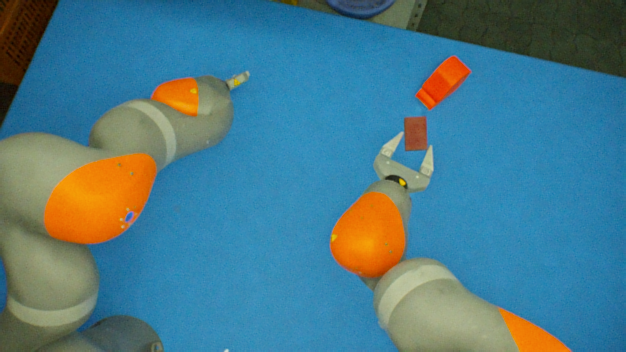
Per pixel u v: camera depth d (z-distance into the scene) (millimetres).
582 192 1448
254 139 1463
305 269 1355
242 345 1291
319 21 1591
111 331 1140
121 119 825
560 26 2468
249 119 1481
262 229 1384
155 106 888
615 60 2421
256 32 1571
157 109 885
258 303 1324
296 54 1552
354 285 1347
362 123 1490
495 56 1574
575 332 1328
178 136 911
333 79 1530
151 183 786
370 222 869
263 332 1303
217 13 1587
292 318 1316
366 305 1332
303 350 1293
